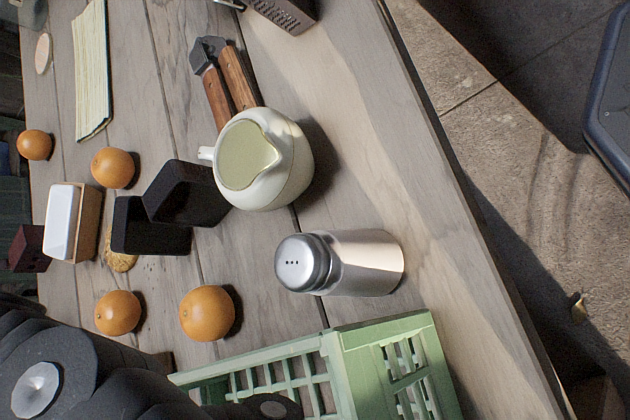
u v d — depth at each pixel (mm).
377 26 372
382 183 355
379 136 361
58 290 729
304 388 385
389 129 355
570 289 932
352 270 279
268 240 430
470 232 306
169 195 403
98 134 689
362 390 216
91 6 725
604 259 899
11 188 2316
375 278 303
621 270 879
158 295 542
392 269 317
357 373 218
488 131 1072
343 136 384
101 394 50
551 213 968
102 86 674
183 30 562
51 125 816
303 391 385
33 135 768
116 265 585
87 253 639
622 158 691
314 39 417
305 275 257
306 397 383
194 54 496
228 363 261
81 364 52
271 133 335
